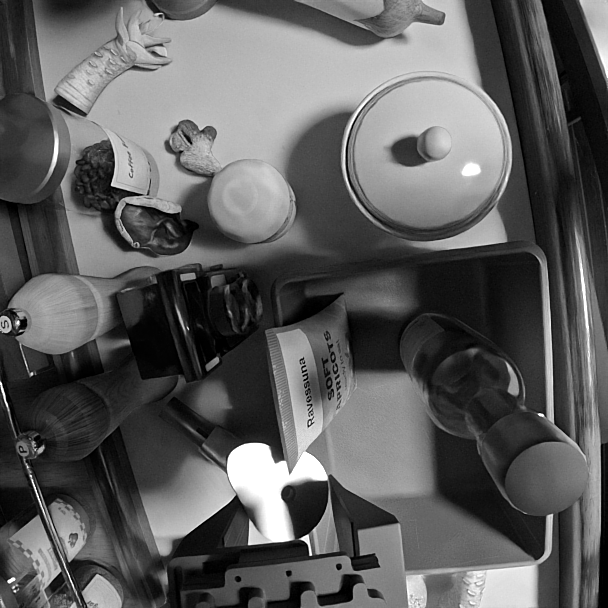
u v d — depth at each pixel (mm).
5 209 285
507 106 266
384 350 299
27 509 332
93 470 307
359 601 121
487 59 263
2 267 274
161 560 362
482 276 280
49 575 284
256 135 295
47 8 304
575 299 242
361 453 314
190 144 291
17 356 279
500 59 262
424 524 275
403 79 220
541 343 207
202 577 132
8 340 278
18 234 297
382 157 218
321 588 126
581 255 237
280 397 185
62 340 200
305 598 120
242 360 321
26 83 277
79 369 296
